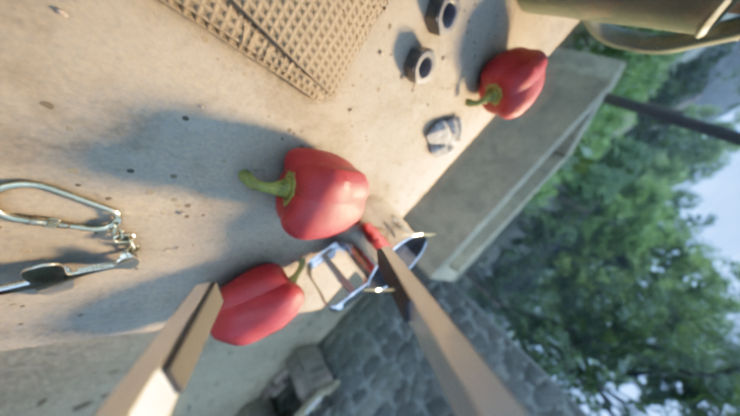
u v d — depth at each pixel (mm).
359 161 262
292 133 191
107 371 1164
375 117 238
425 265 1635
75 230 141
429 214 1748
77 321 174
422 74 229
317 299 407
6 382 899
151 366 53
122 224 154
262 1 115
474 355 53
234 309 208
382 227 274
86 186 132
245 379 2227
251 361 2084
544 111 1617
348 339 2758
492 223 2334
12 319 148
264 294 220
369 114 230
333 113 204
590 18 237
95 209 140
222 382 1976
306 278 341
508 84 273
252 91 155
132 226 158
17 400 966
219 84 142
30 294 145
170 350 58
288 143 194
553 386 1852
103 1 100
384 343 2558
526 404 1895
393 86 228
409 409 2239
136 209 154
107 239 154
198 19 113
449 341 56
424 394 2233
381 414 2328
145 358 55
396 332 2529
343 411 2499
